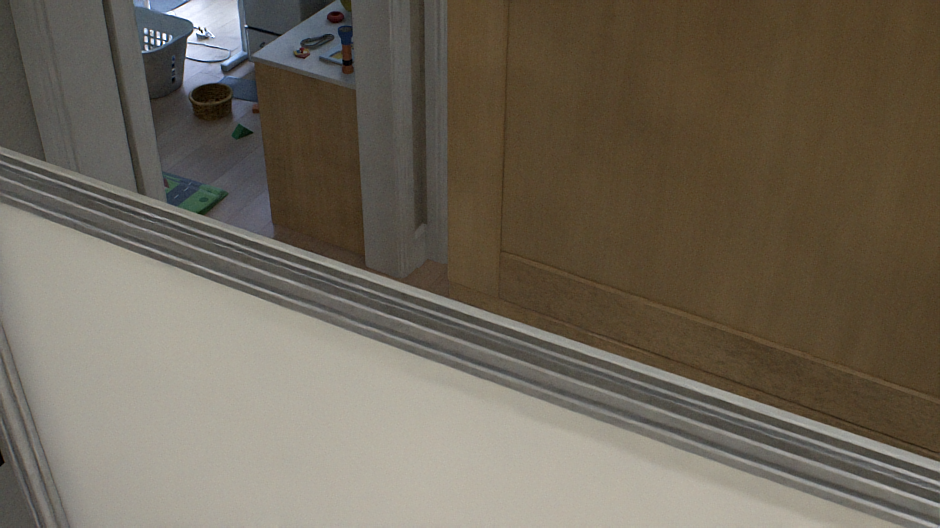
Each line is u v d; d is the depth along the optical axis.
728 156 0.972
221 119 4.276
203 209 3.757
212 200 3.794
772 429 0.485
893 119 0.877
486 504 0.620
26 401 0.809
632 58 0.966
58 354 0.750
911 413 1.014
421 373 0.584
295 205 3.637
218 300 0.631
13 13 1.833
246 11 4.474
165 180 3.889
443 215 3.465
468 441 0.596
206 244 0.583
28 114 1.951
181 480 0.765
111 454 0.793
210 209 3.797
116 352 0.713
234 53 4.713
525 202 1.113
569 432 0.556
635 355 1.150
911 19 0.827
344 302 0.550
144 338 0.688
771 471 0.481
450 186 1.144
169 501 0.790
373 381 0.606
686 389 0.503
